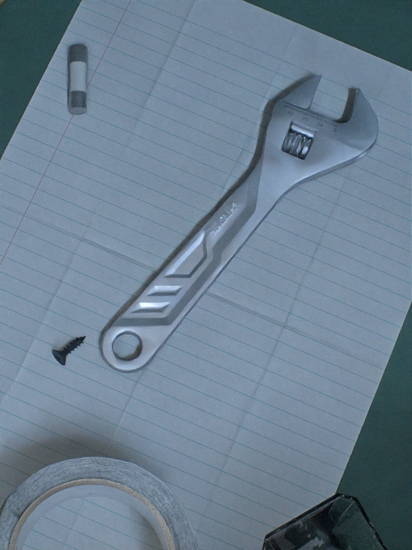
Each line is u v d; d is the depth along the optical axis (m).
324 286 0.774
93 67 0.799
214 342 0.761
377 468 0.750
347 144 0.783
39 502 0.683
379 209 0.789
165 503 0.688
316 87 0.793
